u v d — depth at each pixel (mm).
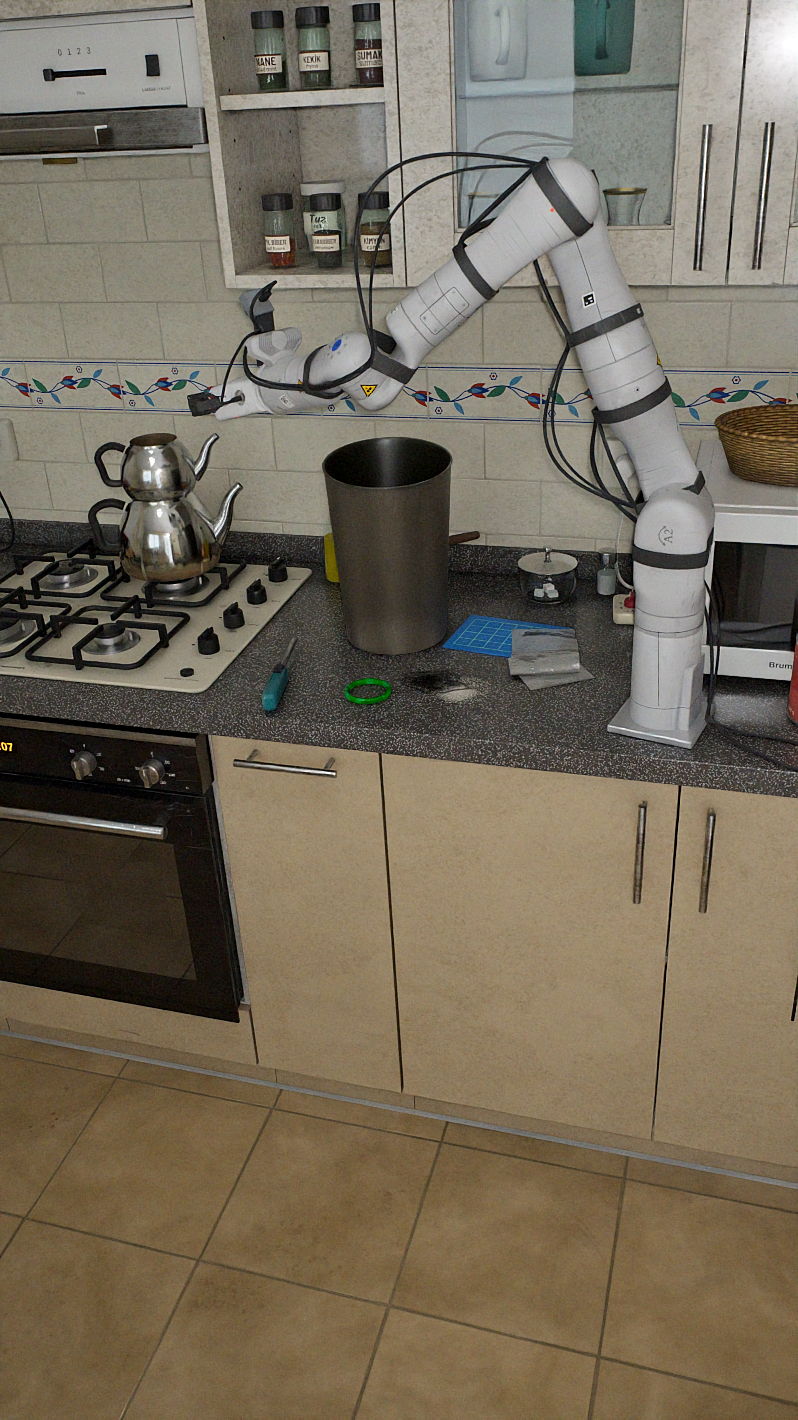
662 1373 1739
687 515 1453
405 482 1945
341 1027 2044
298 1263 1930
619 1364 1754
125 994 2100
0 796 1949
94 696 1806
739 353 1876
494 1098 2021
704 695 1712
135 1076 2313
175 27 1580
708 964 1754
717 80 1422
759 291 1824
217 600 2099
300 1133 2167
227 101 1606
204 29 1559
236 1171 2099
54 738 1852
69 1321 1859
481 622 1970
